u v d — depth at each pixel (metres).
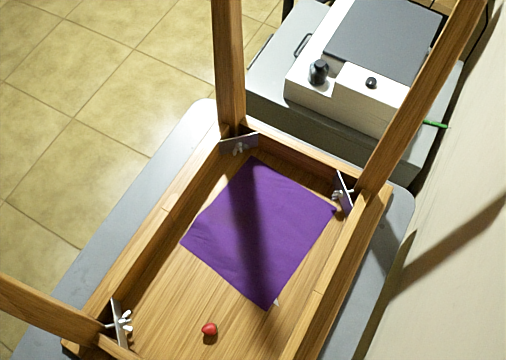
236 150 0.919
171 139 0.995
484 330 0.396
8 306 0.456
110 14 2.173
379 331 0.840
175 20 2.159
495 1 1.365
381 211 0.906
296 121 1.246
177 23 2.151
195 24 2.150
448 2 1.222
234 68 0.753
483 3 0.433
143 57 2.050
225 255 0.839
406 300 0.758
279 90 1.238
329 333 0.816
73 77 1.992
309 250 0.865
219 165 0.945
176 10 2.190
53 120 1.886
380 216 0.902
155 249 0.845
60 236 1.655
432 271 0.689
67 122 1.882
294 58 1.291
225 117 0.892
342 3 1.279
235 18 0.666
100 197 1.730
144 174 0.954
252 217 0.892
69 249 1.633
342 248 0.796
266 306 0.813
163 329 0.794
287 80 1.157
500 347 0.342
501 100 0.760
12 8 2.208
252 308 0.814
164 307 0.811
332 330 0.818
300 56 1.185
